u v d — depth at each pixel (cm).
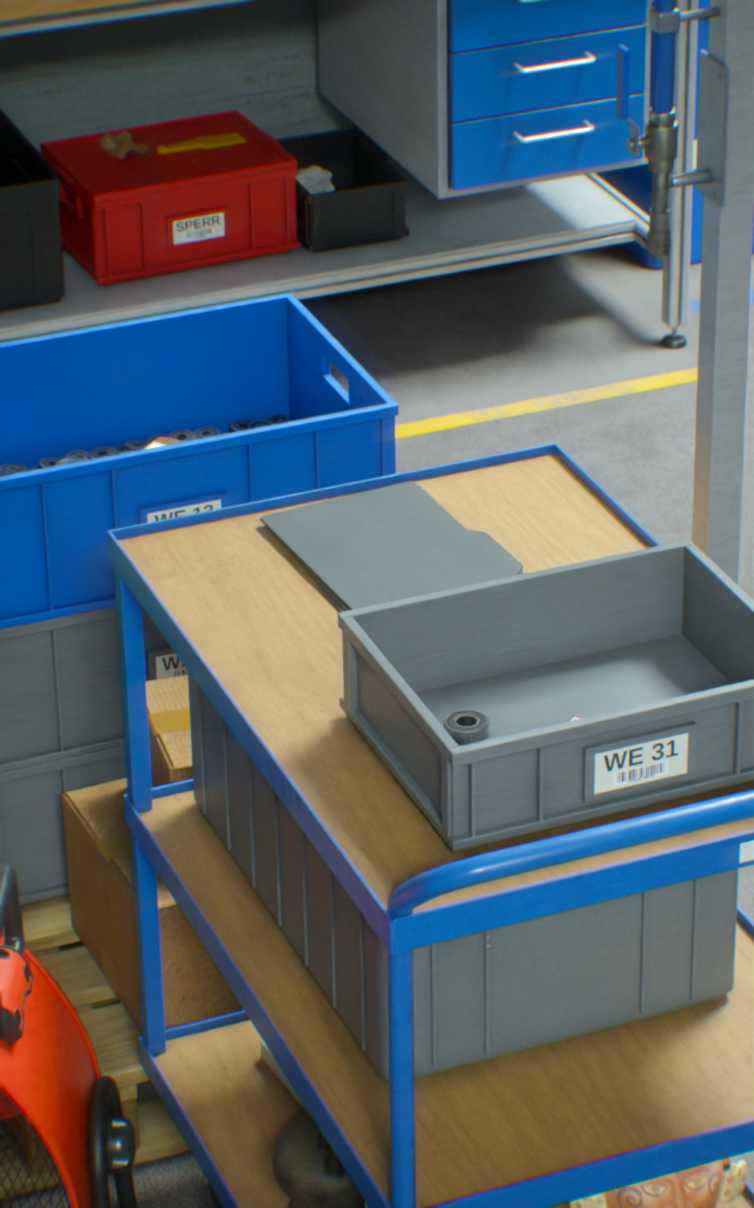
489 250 634.9
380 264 627.1
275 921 377.2
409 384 629.3
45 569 430.8
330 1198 377.7
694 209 670.8
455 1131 343.7
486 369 634.6
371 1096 349.0
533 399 622.8
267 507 388.1
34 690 438.3
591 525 384.0
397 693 329.2
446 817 322.9
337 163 656.2
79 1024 362.3
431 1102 348.0
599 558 351.5
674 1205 371.0
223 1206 392.2
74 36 643.0
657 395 623.9
